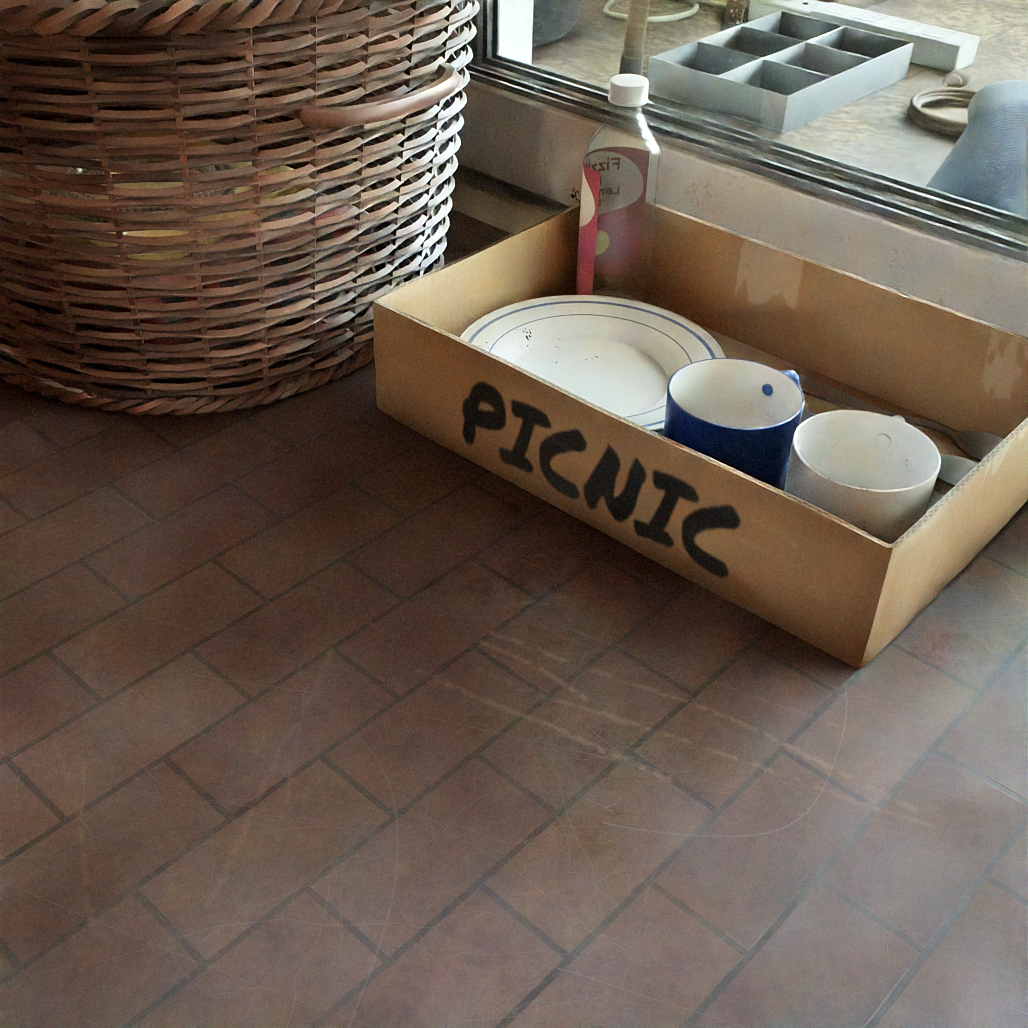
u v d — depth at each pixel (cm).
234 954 55.6
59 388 90.6
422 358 84.9
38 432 88.5
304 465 85.8
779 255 93.7
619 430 75.0
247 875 58.9
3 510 81.2
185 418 90.2
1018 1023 53.6
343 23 75.8
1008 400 86.2
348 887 58.5
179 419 90.1
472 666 70.4
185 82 73.4
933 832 61.6
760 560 71.8
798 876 59.4
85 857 59.6
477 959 55.6
